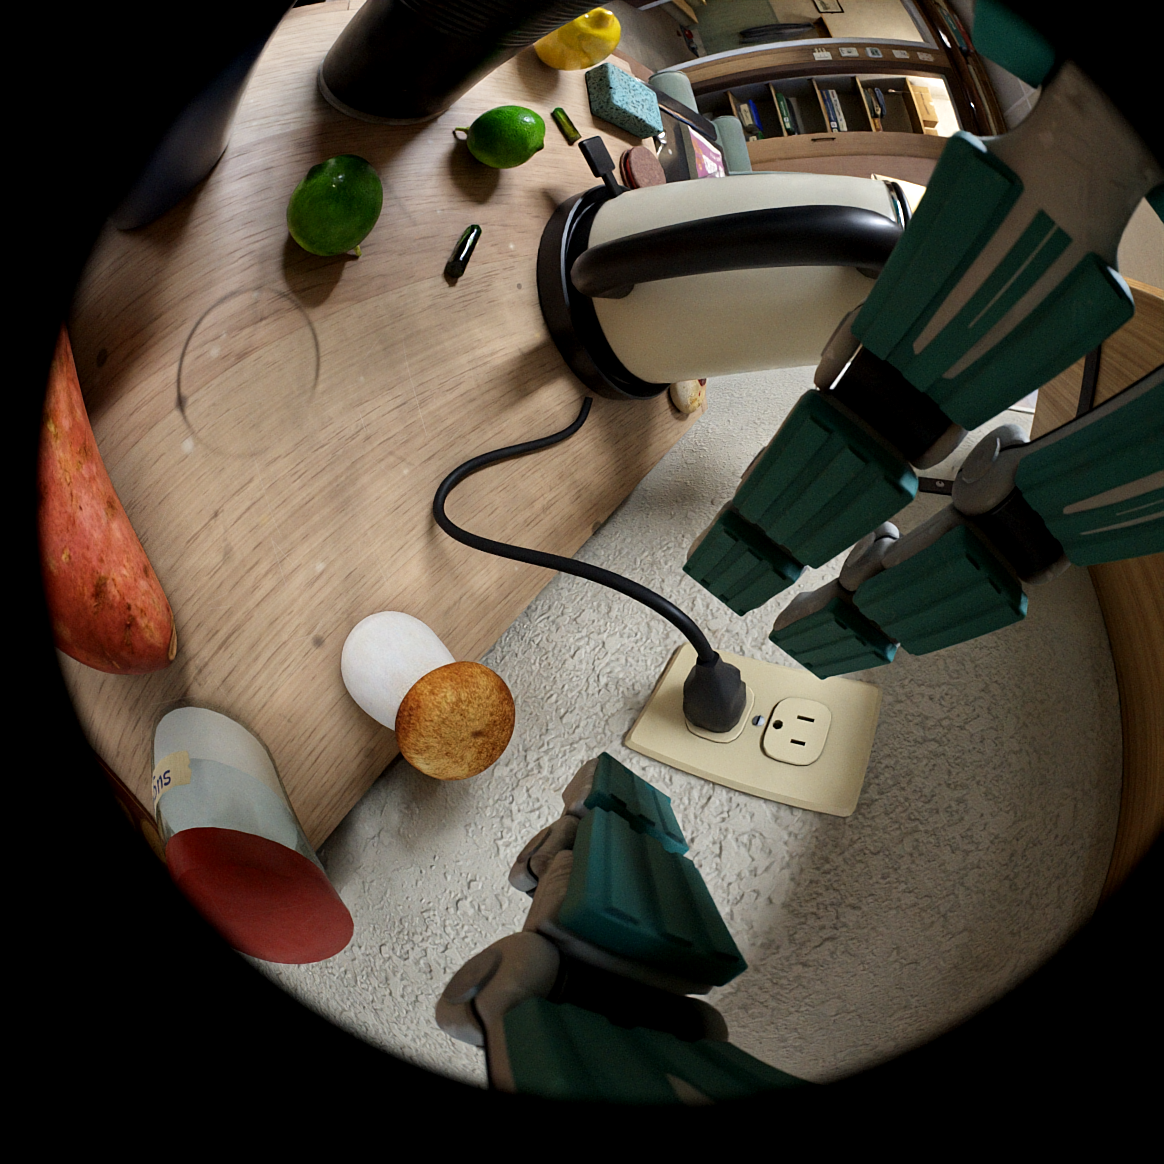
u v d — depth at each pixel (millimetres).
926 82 952
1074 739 75
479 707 113
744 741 150
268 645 99
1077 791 52
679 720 166
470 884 101
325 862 89
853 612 62
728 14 1468
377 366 139
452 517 188
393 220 123
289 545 111
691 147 449
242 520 91
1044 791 67
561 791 146
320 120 61
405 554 164
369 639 122
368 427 141
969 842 72
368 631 125
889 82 1150
